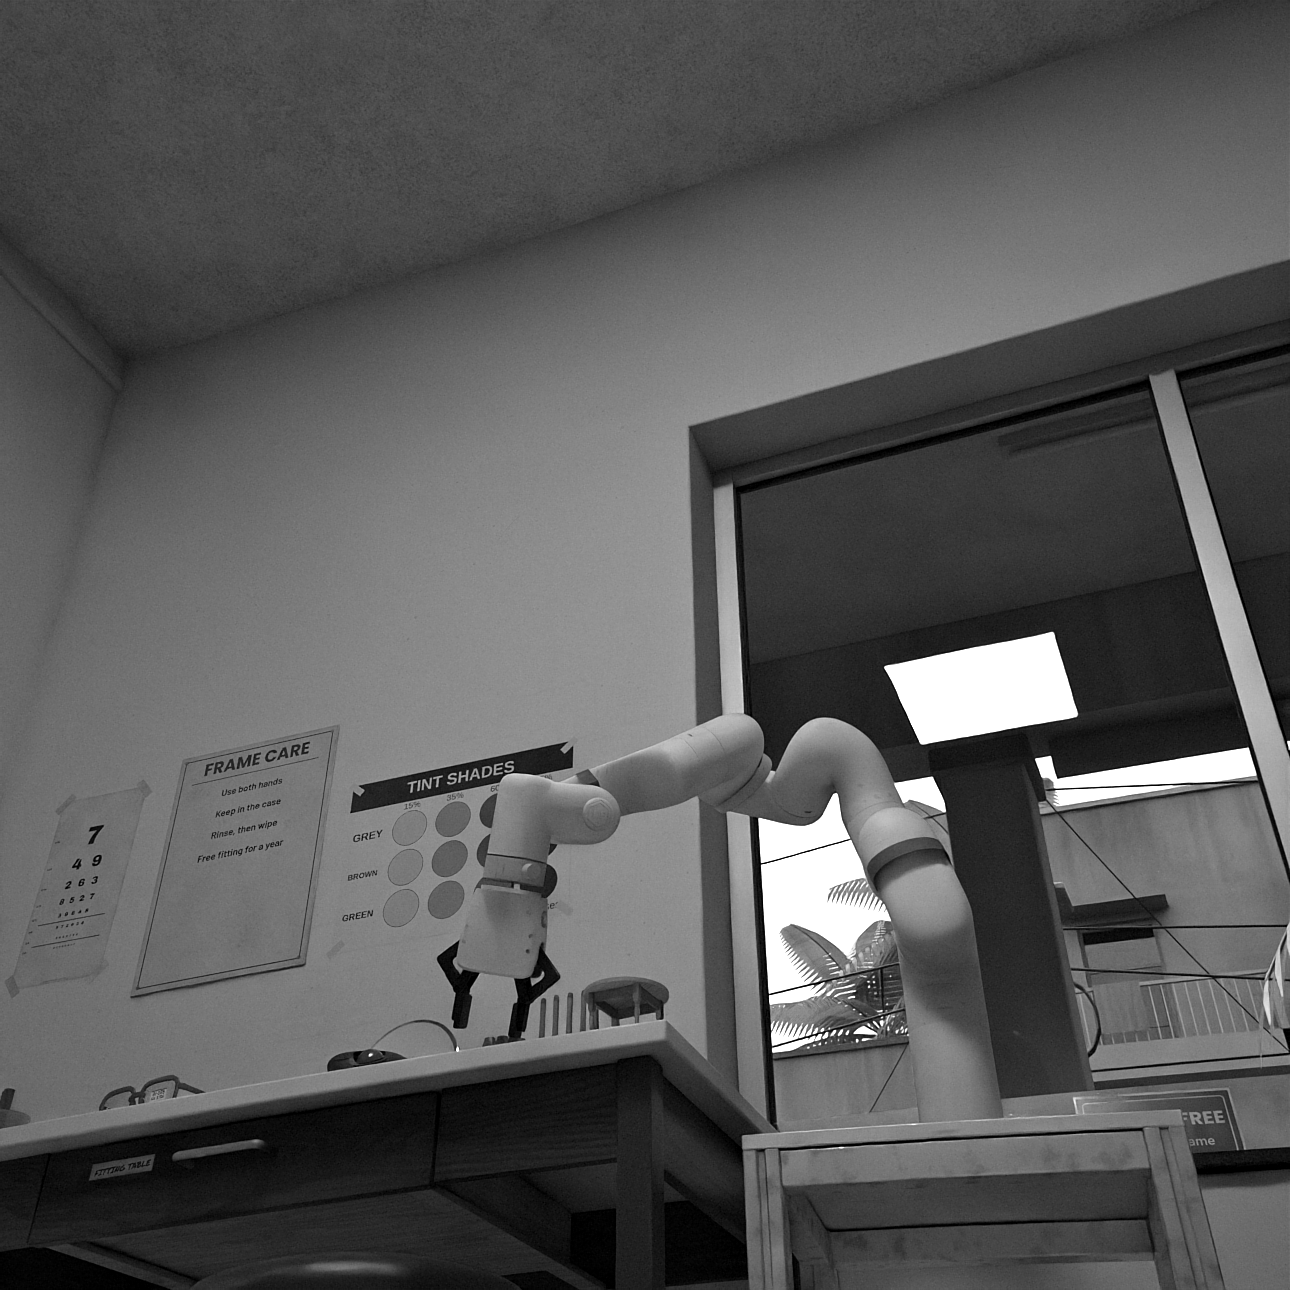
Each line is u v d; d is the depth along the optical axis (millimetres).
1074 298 2891
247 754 3037
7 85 3339
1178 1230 1489
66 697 3344
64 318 3796
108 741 3216
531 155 3455
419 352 3564
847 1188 1606
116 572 3523
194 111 3377
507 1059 1665
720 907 2565
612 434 3165
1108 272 2895
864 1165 1594
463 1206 1742
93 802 3130
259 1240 1879
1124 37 3234
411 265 3716
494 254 3664
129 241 3670
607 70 3281
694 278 3340
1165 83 3114
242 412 3689
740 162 3470
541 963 1816
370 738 2945
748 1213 1595
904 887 1821
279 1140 1764
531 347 3421
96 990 2852
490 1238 1847
